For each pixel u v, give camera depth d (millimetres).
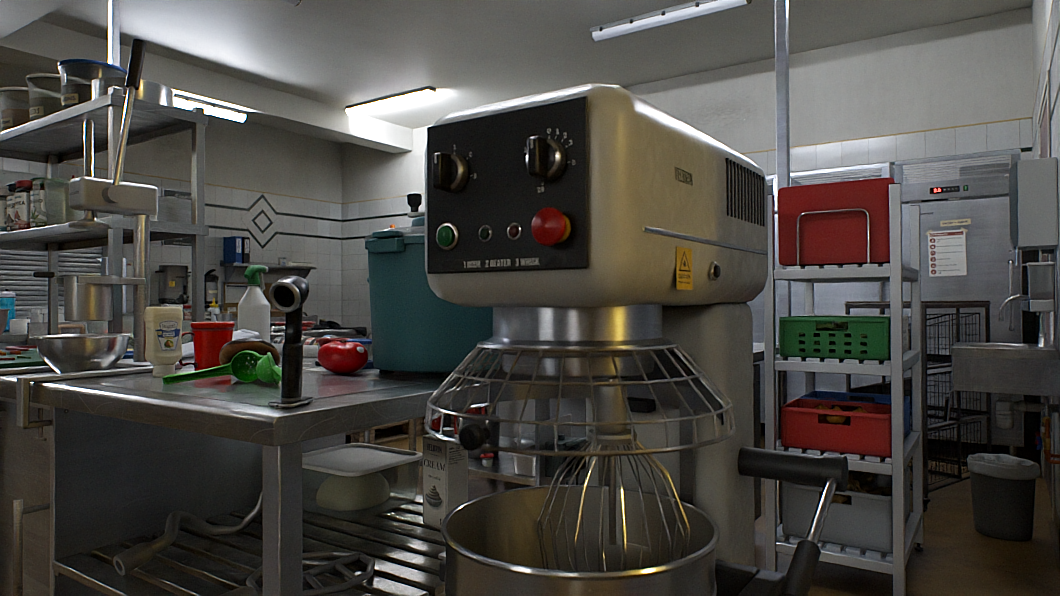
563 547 1072
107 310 1533
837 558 2474
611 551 1060
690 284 845
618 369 818
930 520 3314
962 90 5276
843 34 5547
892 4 4989
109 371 1457
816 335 2665
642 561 1034
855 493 2501
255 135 8166
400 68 6298
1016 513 3013
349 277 9124
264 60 6074
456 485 1530
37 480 1471
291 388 1013
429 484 1556
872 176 4906
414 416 1142
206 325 1543
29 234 2004
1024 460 3149
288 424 940
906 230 4702
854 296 4882
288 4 4940
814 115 5877
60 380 1379
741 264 1015
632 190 723
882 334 2442
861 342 2528
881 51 5591
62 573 1333
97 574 1287
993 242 4425
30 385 1356
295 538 983
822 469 999
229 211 7872
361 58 6036
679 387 998
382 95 7114
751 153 6167
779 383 3245
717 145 953
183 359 1740
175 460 1565
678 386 999
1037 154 4422
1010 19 5109
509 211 763
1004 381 2861
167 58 6003
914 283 2920
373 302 1447
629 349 787
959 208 4530
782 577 935
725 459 1032
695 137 880
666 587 754
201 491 1615
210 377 1303
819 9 5069
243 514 1649
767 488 2608
